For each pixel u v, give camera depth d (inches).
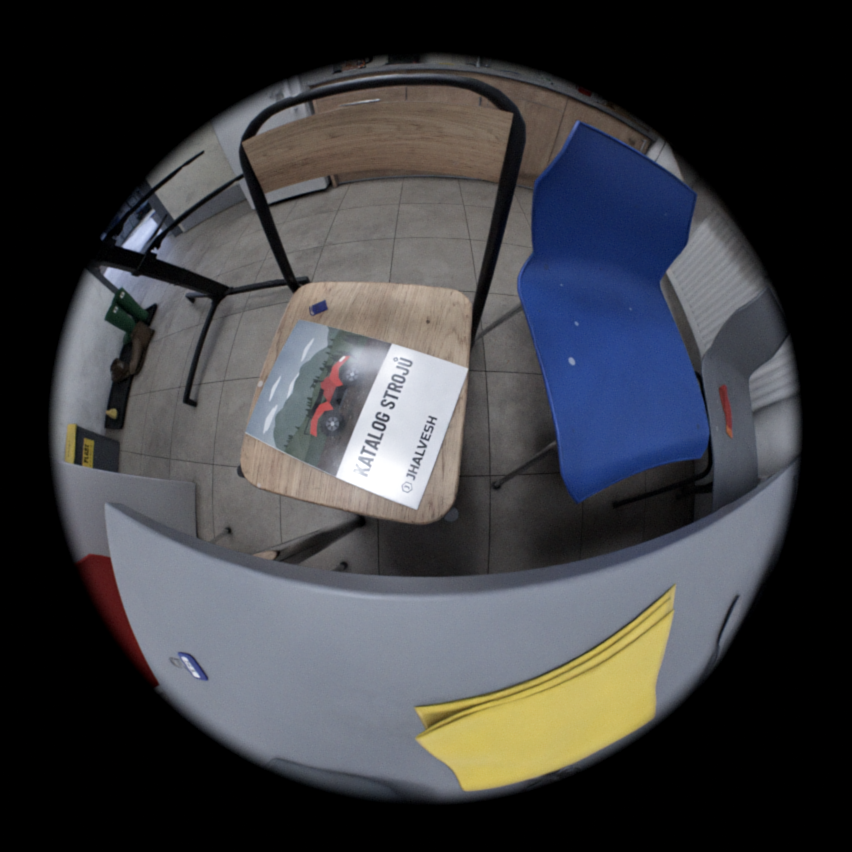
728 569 3.19
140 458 32.25
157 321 38.71
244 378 35.09
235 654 3.08
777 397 10.04
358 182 45.54
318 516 31.55
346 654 3.28
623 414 15.75
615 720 2.15
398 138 7.34
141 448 32.66
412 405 15.54
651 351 17.03
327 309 17.00
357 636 3.37
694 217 17.40
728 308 17.54
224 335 36.75
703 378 15.76
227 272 40.08
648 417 15.83
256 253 40.76
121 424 32.51
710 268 18.47
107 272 56.35
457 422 15.54
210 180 32.63
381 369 15.95
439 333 16.61
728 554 3.31
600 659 2.95
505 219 11.10
